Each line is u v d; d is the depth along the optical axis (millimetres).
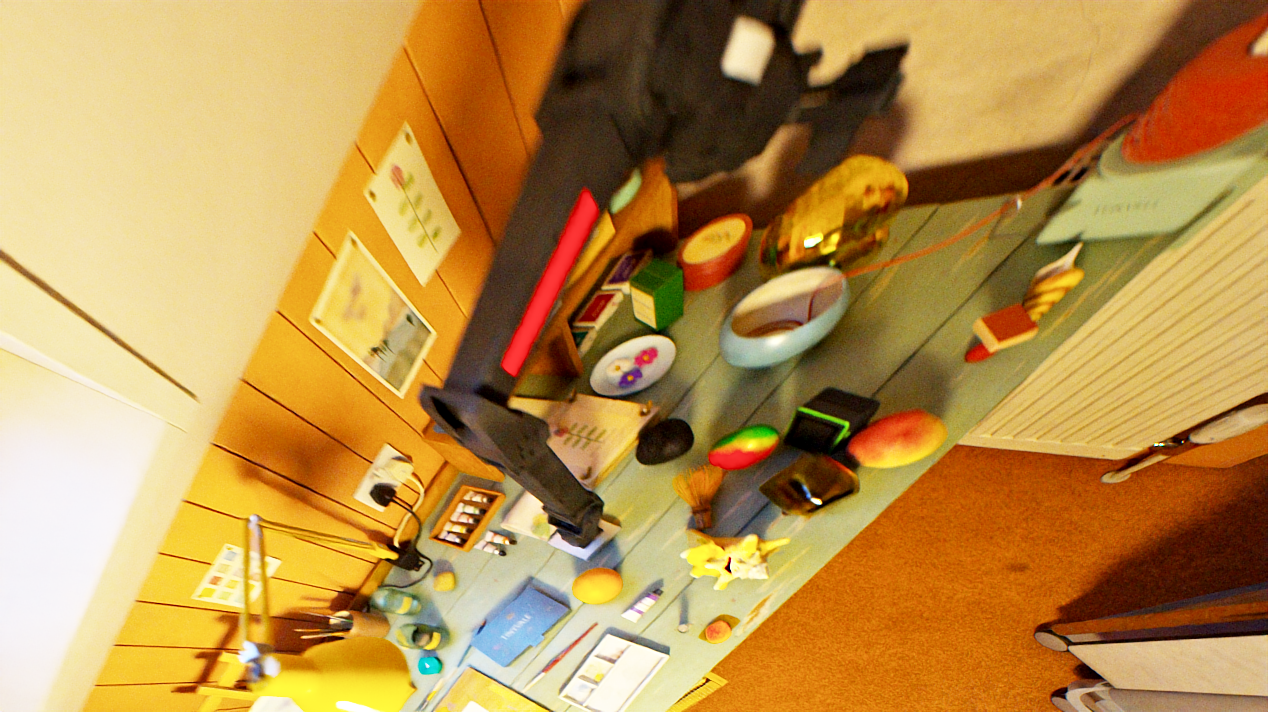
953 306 492
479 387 313
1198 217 403
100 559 492
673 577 625
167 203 304
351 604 968
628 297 728
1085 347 628
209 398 499
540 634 710
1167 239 411
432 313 638
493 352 297
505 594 787
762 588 560
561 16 496
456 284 632
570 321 788
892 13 460
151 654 729
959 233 498
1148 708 628
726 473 603
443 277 614
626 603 658
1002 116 497
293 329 534
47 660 538
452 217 561
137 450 447
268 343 527
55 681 561
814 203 478
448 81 467
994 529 941
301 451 653
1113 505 854
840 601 1074
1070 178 480
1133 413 696
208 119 294
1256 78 315
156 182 288
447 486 899
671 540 633
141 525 518
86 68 219
